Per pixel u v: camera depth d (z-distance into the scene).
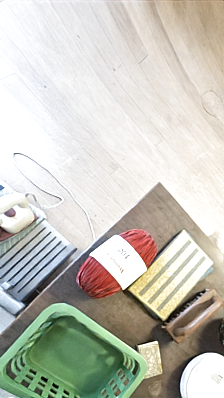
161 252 0.522
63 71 1.150
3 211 0.785
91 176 1.205
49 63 1.133
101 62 1.211
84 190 1.195
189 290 0.550
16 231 0.881
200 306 0.539
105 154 1.227
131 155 1.282
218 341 0.603
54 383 0.437
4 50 1.086
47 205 1.130
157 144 1.337
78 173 1.179
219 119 1.491
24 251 0.931
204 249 0.577
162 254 0.520
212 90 1.463
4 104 1.070
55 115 1.132
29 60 1.110
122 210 1.276
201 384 0.553
